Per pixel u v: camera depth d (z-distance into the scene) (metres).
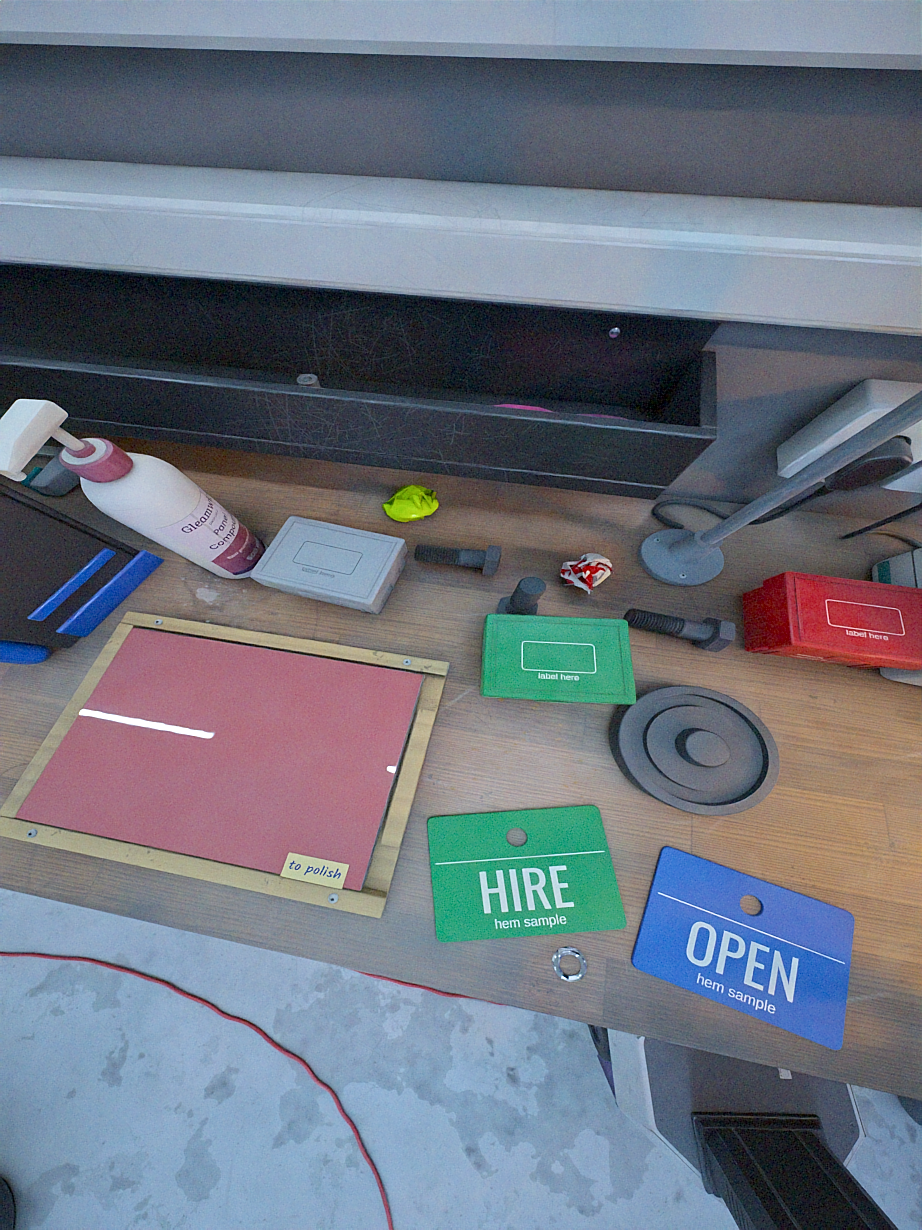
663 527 0.420
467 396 0.337
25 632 0.330
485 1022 0.948
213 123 0.199
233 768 0.309
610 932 0.282
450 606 0.387
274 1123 0.885
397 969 0.275
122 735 0.321
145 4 0.152
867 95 0.158
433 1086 0.905
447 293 0.223
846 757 0.325
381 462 0.323
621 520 0.424
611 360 0.289
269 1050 0.934
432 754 0.332
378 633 0.377
